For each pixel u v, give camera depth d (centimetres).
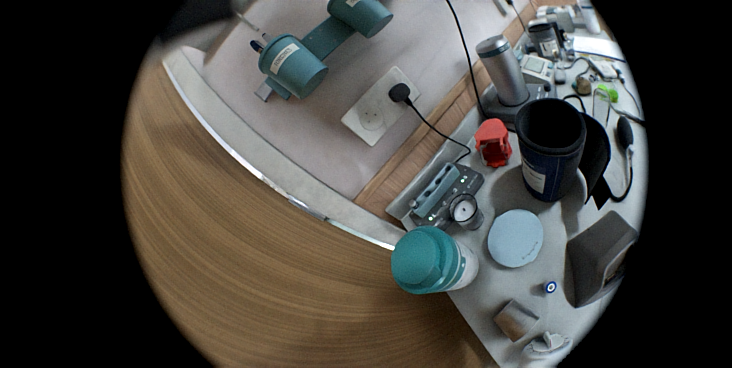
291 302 10.2
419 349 10.6
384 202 37.4
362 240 38.0
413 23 24.3
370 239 168.6
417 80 30.0
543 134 15.2
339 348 7.4
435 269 11.3
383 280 26.6
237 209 14.8
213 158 15.6
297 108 25.0
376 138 28.8
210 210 10.0
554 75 17.8
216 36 9.4
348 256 27.4
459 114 35.3
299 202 30.3
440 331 16.3
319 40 17.3
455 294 17.0
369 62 25.9
